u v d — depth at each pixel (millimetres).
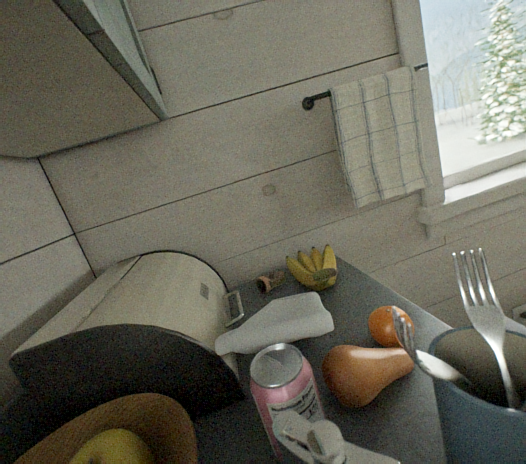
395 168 691
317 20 669
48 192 621
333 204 770
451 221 829
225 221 727
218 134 681
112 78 346
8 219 481
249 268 766
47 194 615
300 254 674
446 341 235
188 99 654
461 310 926
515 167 934
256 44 656
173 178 683
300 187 744
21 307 448
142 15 606
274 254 771
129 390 340
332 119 679
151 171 671
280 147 714
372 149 679
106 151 645
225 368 357
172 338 336
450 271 887
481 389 247
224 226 729
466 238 872
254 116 687
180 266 578
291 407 237
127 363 332
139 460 251
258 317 335
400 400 307
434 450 253
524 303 970
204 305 465
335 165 749
